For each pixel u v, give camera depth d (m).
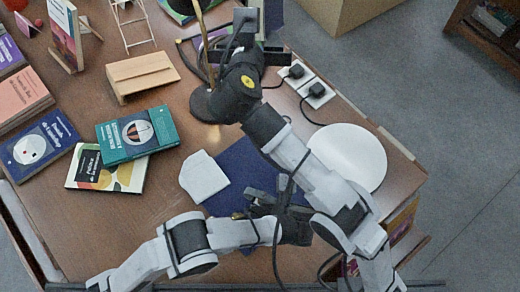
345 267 0.714
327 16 2.414
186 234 0.675
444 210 2.003
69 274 1.011
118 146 1.125
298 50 2.444
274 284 0.973
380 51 2.442
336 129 1.142
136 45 1.334
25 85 1.215
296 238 0.821
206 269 0.690
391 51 2.443
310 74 1.270
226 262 1.026
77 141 1.160
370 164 1.095
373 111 2.255
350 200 0.634
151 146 1.125
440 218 1.985
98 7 1.412
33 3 1.426
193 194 1.085
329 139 1.128
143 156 1.138
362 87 2.326
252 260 1.028
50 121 1.186
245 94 0.597
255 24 0.674
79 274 1.012
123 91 1.193
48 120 1.187
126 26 1.371
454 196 2.035
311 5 2.496
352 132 1.138
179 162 1.148
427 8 2.604
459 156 2.134
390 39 2.484
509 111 2.259
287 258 1.030
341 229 0.631
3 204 1.340
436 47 2.459
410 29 2.522
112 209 1.087
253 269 1.019
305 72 1.273
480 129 2.206
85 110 1.224
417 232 1.298
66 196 1.103
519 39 2.333
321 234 0.662
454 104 2.277
